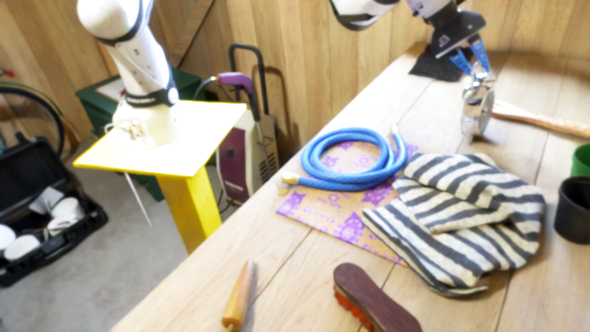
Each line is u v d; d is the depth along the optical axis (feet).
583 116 2.832
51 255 5.915
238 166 5.783
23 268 5.727
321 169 2.519
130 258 5.937
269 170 5.945
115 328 1.794
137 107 2.992
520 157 2.519
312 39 5.267
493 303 1.712
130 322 1.812
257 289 1.892
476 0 3.865
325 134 2.858
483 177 2.108
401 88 3.475
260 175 5.954
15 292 5.619
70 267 5.907
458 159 2.294
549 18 3.603
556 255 1.883
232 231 2.229
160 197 6.930
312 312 1.763
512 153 2.561
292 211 2.294
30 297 5.519
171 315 1.821
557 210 1.945
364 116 3.138
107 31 2.389
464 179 2.096
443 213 2.064
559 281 1.768
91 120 6.739
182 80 6.671
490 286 1.782
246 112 5.628
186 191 3.510
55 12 7.775
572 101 3.015
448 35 2.458
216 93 7.639
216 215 4.063
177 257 5.861
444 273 1.784
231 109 3.537
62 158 8.517
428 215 2.088
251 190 5.914
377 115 3.131
